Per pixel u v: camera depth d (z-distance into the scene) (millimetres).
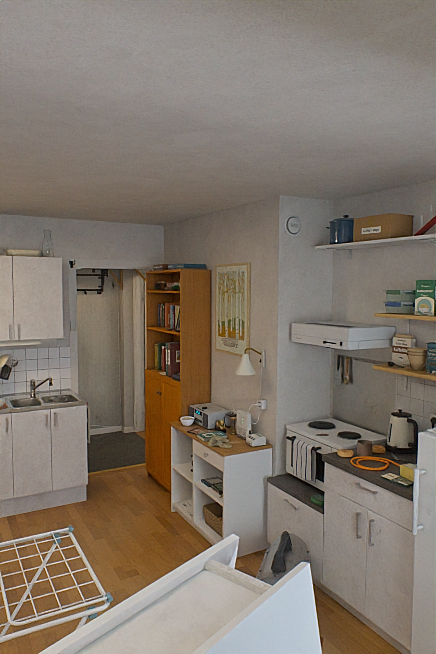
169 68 1462
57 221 4669
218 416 3989
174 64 1436
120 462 5416
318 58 1394
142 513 4198
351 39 1287
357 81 1548
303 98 1689
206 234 4375
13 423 4041
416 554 2344
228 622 846
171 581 931
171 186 3173
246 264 3788
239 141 2189
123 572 3329
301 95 1663
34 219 4570
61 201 3751
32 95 1674
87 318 6293
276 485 3409
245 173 2802
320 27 1228
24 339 4266
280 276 3487
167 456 4520
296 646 919
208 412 3992
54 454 4217
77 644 774
